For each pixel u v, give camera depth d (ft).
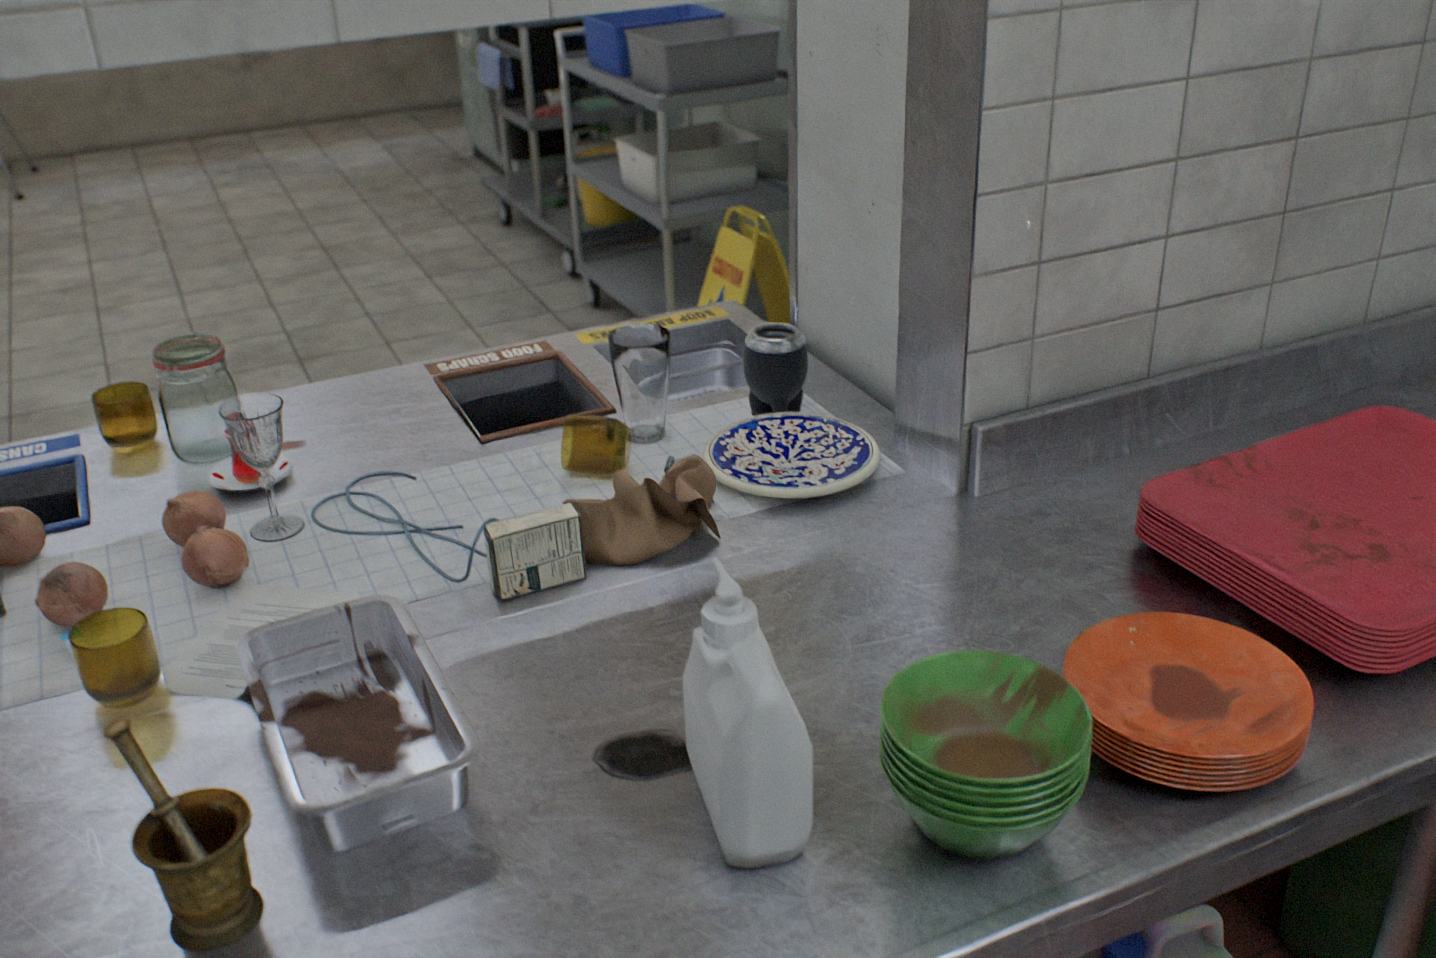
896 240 6.257
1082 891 3.629
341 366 14.755
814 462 5.906
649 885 3.806
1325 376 6.345
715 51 13.022
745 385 7.471
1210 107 5.458
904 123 5.969
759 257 13.416
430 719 4.460
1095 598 5.005
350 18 3.926
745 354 6.310
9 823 4.120
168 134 23.980
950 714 4.037
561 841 3.973
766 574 5.226
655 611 5.025
